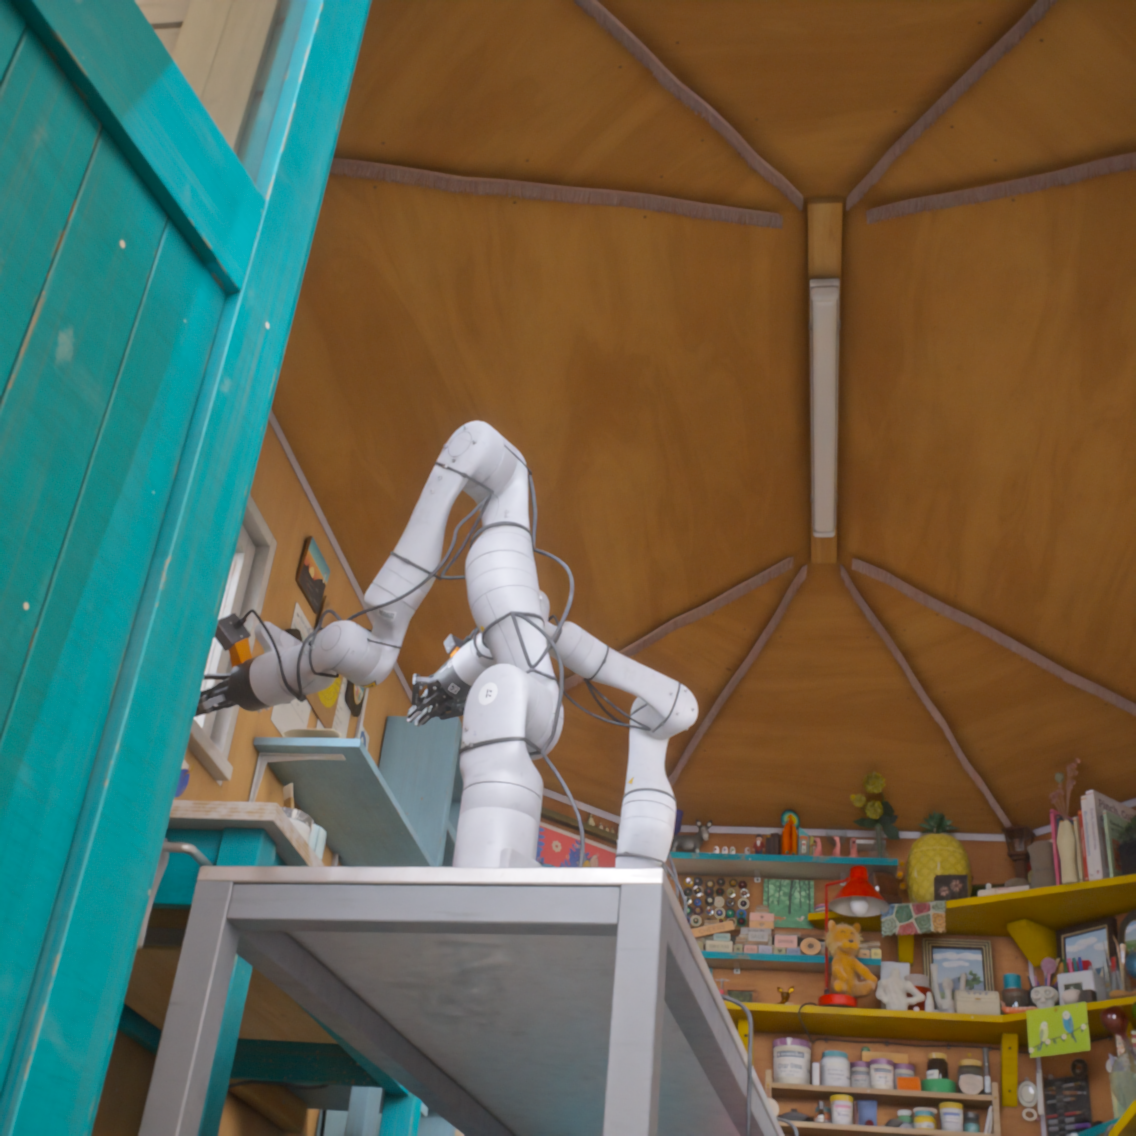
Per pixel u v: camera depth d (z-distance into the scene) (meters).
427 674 4.190
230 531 1.205
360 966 1.673
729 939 4.576
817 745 4.566
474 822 1.643
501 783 1.661
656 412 3.443
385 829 3.404
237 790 2.991
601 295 3.091
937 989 4.400
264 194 1.325
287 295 1.337
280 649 2.092
